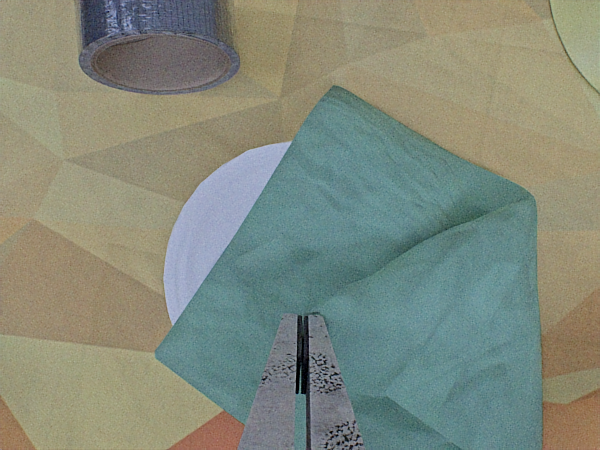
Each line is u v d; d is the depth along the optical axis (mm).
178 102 329
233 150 322
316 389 157
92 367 325
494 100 304
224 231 265
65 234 333
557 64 301
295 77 320
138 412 320
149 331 322
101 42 243
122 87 306
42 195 337
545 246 296
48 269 333
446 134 307
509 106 303
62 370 328
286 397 152
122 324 325
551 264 295
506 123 303
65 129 337
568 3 296
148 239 326
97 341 326
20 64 344
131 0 235
